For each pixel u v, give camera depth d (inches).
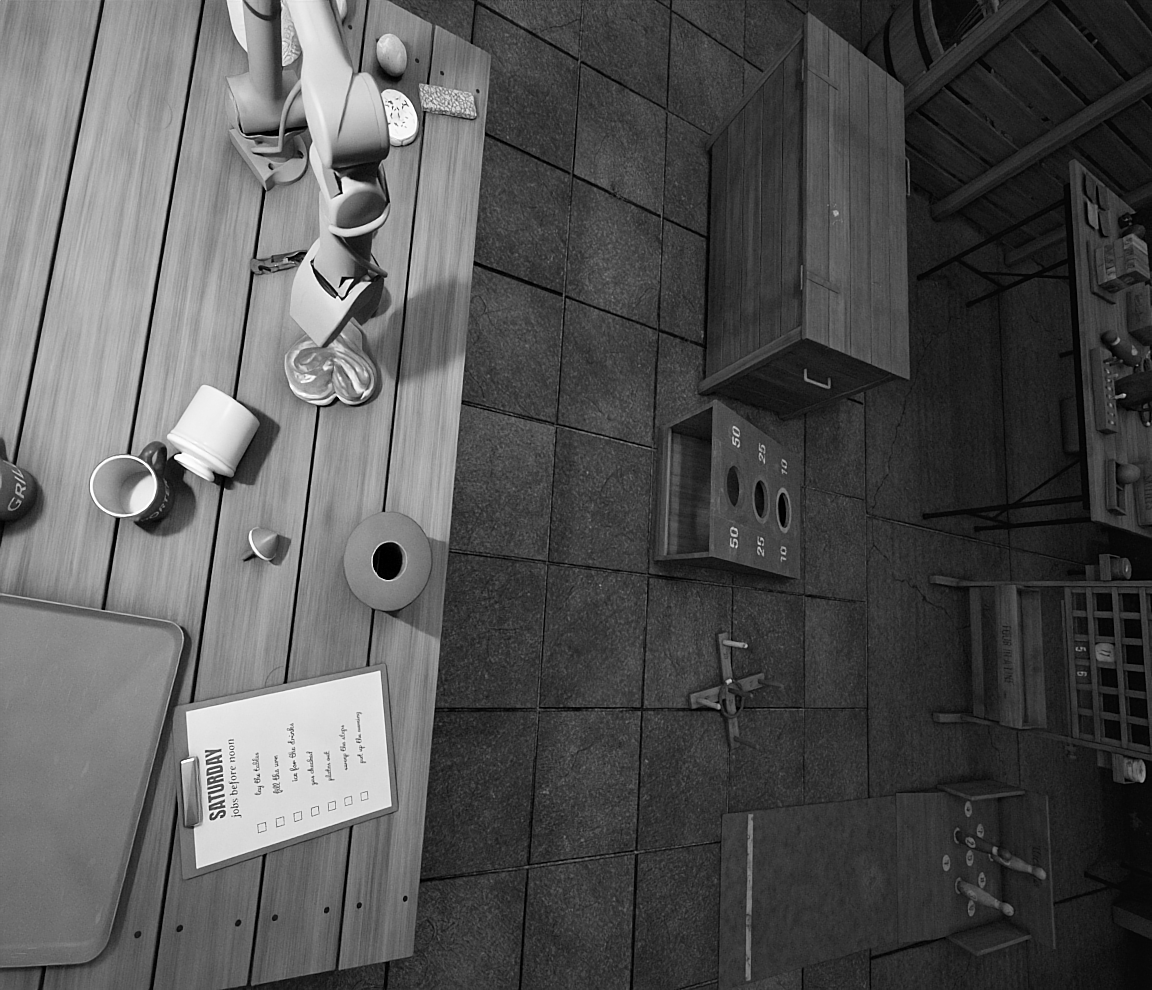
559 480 76.02
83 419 30.03
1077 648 94.20
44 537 28.88
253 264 34.00
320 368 33.88
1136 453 92.37
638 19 89.90
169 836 30.11
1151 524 88.66
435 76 41.02
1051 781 125.16
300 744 33.15
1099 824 133.02
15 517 28.00
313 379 33.61
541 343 76.66
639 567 80.64
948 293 124.01
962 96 103.30
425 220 39.69
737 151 85.52
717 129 91.03
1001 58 91.21
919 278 118.46
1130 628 142.99
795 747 91.21
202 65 34.15
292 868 32.53
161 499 29.13
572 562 75.82
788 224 73.11
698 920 79.82
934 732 107.96
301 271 27.03
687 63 93.97
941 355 120.53
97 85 31.64
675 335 87.83
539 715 71.72
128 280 31.48
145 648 30.26
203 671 31.44
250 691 32.26
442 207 40.36
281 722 32.81
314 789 33.27
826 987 89.63
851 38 115.93
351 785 34.19
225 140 34.35
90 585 29.54
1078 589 94.57
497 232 75.17
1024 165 107.71
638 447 82.47
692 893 79.76
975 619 109.55
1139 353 96.59
